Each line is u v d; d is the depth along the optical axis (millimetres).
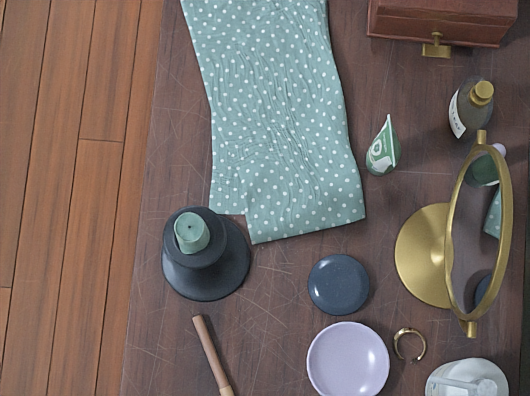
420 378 1165
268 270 1187
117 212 1969
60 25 2039
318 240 1194
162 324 1173
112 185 1979
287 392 1160
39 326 1926
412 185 1207
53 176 1981
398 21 1182
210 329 1173
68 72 2021
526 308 1251
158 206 1199
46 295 1937
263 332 1173
